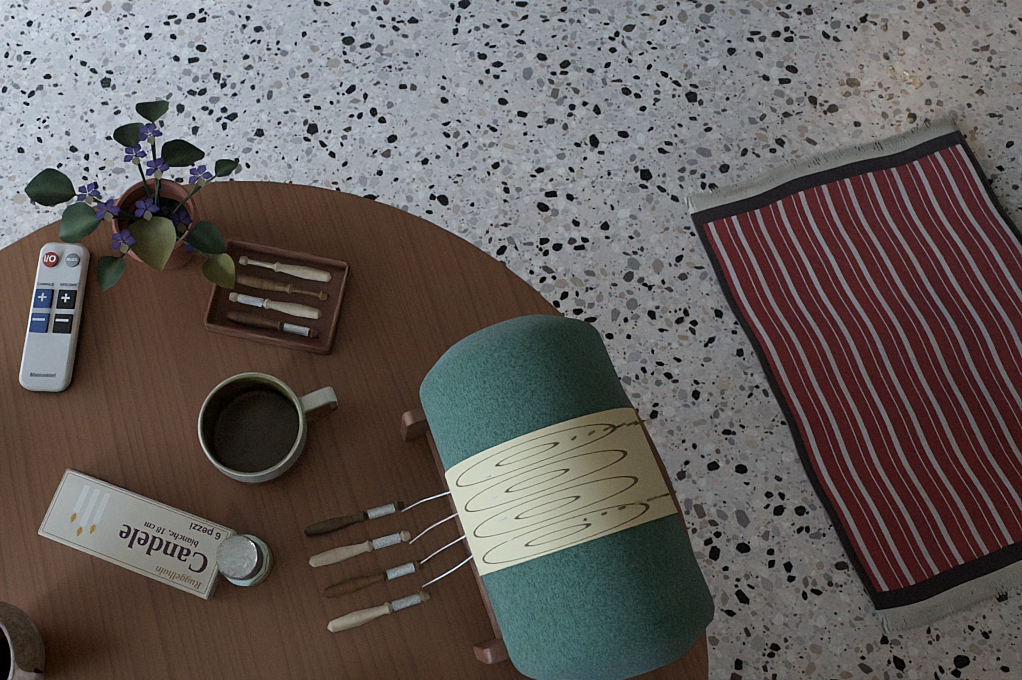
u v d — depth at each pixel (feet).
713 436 5.270
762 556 5.041
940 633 4.866
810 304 5.473
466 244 3.084
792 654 4.872
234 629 2.721
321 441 2.892
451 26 6.277
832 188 5.703
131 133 2.880
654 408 5.341
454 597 2.717
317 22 6.348
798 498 5.132
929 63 5.983
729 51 6.094
